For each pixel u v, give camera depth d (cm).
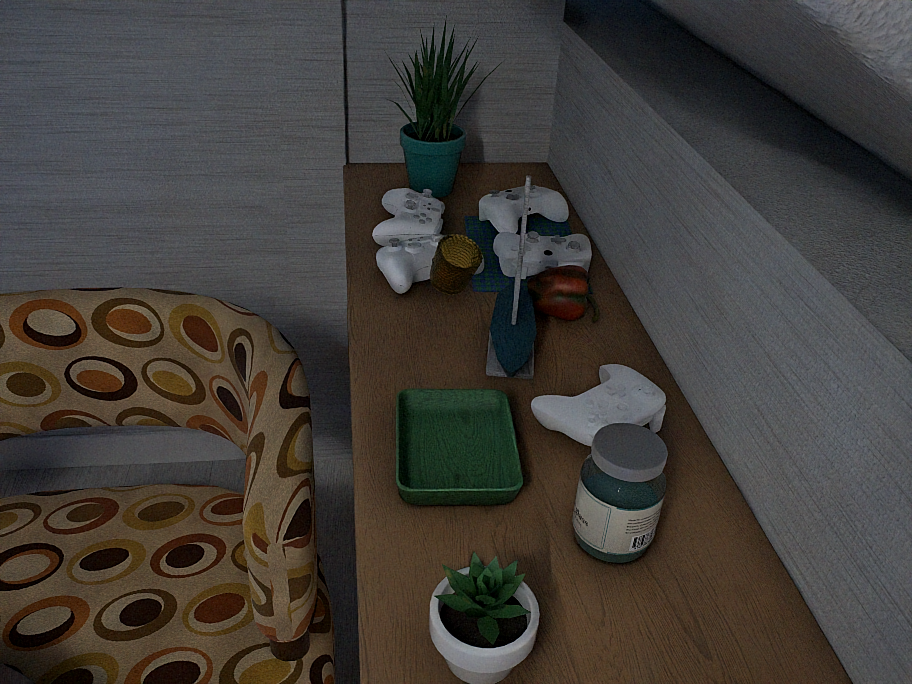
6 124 151.6
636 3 170.5
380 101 157.7
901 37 32.4
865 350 67.0
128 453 195.4
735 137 102.7
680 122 106.7
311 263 171.6
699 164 97.0
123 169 158.8
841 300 70.0
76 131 153.8
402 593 75.0
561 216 141.0
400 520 82.6
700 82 122.9
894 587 64.3
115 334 123.8
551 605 74.7
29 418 129.1
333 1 144.0
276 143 159.7
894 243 79.0
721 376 92.9
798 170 94.1
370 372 103.5
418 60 154.3
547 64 157.7
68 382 127.3
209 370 124.2
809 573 76.2
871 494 66.8
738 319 88.5
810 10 32.7
